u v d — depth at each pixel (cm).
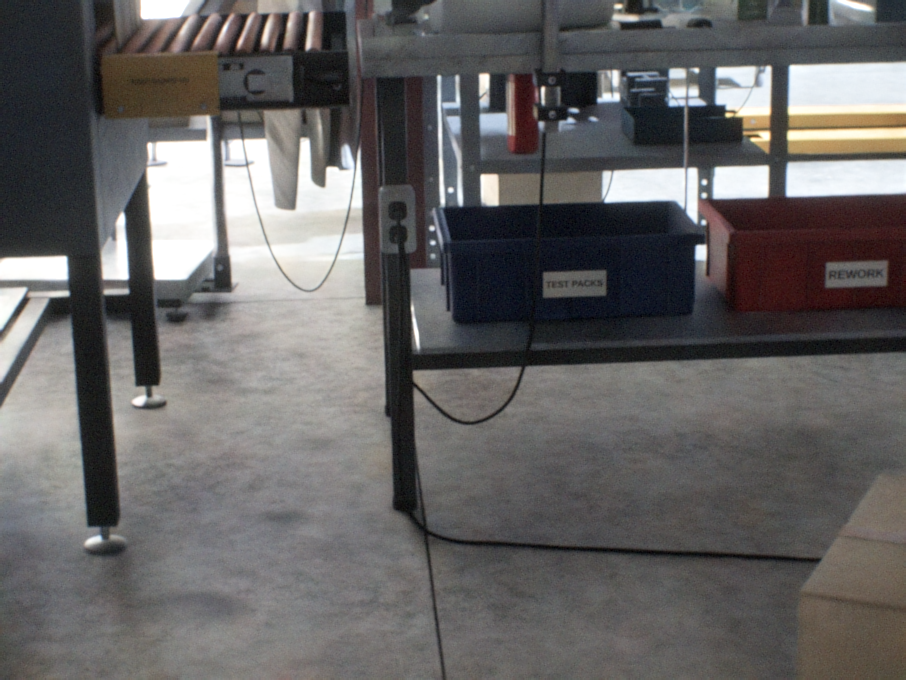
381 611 284.7
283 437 364.3
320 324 443.1
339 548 309.2
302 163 643.7
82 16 285.0
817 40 304.7
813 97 762.2
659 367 403.9
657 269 329.9
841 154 639.6
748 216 357.4
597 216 355.6
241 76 299.9
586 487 334.3
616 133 459.0
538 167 429.1
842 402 377.9
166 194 596.9
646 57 303.8
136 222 373.4
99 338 299.2
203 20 357.0
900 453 347.9
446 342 319.7
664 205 355.8
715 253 348.1
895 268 332.6
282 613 284.7
